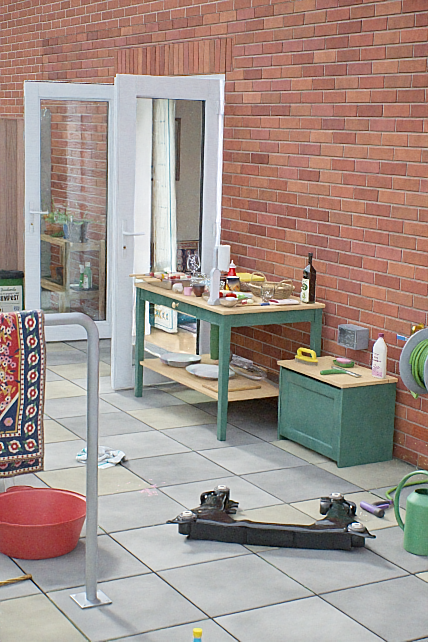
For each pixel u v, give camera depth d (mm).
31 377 3793
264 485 5460
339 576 4374
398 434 5941
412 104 5678
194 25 7636
